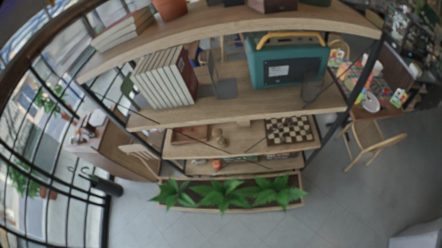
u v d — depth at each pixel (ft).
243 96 1.952
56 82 3.194
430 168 2.631
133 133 2.256
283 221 4.321
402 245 1.414
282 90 1.893
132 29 1.153
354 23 0.748
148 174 5.236
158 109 2.130
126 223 5.010
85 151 3.175
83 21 3.848
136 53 1.059
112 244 4.430
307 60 1.510
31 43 1.640
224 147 2.897
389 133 4.723
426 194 2.179
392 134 4.637
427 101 3.451
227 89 2.063
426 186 2.387
